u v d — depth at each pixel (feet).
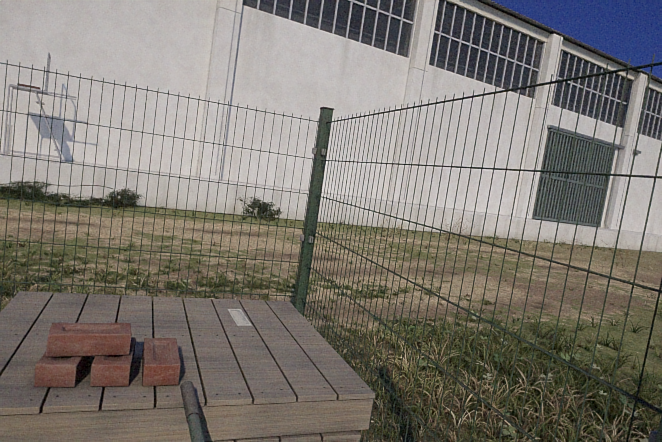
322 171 8.716
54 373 4.095
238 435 4.465
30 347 4.813
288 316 7.118
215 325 6.273
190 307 6.869
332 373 5.280
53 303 6.188
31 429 3.804
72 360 4.213
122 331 4.501
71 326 4.462
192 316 6.494
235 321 6.541
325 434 4.792
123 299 6.777
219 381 4.695
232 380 4.758
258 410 4.504
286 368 5.231
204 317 6.526
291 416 4.640
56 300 6.319
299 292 8.892
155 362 4.428
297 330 6.547
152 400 4.144
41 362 4.084
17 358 4.537
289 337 6.221
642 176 2.846
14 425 3.754
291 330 6.511
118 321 5.897
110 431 4.032
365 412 4.947
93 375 4.206
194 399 3.989
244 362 5.232
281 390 4.695
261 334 6.180
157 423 4.170
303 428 4.707
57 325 4.412
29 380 4.165
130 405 4.044
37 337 5.076
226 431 4.416
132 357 4.558
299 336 6.319
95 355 4.366
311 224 8.787
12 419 3.743
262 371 5.069
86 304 6.344
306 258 8.846
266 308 7.355
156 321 6.099
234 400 4.380
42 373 4.065
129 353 4.543
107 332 4.427
